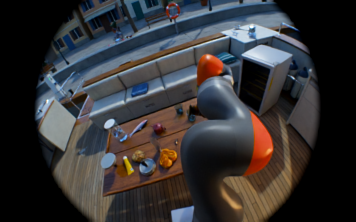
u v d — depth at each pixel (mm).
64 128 2502
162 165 939
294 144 1426
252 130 267
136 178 951
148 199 1437
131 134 1269
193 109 805
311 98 1124
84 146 2304
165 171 942
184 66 2464
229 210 253
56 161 2189
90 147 2249
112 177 996
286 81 1822
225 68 555
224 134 257
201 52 2330
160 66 2321
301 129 1379
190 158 267
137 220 1288
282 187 1159
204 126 281
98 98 2452
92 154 2121
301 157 1288
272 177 1267
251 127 274
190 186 276
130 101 2159
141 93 2176
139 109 2331
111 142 1264
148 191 1505
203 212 261
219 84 401
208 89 403
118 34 6100
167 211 1305
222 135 256
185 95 2376
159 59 2256
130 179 955
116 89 2426
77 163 2050
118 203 1463
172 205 1339
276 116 1774
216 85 399
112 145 1233
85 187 1697
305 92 1189
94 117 2174
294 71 1645
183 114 1293
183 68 2481
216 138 255
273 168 1328
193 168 264
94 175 1817
